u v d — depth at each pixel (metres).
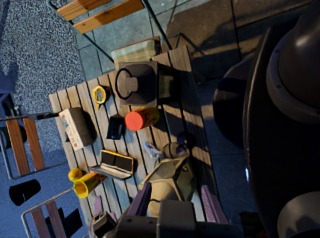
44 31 1.802
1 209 2.910
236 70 0.934
